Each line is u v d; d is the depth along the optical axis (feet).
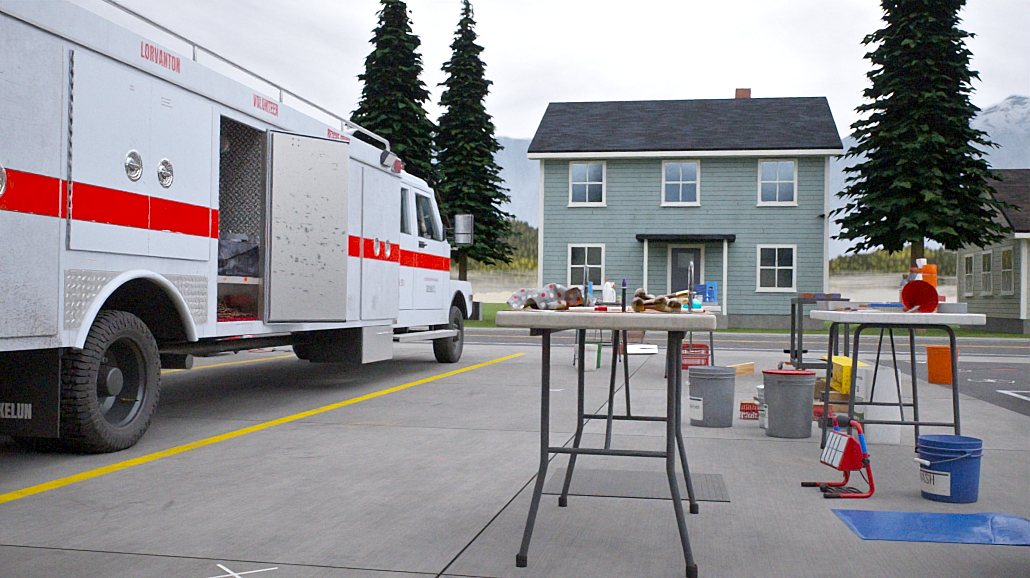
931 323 14.167
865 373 18.550
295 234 21.179
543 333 9.536
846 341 32.552
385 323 28.831
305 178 21.359
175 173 17.169
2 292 12.960
